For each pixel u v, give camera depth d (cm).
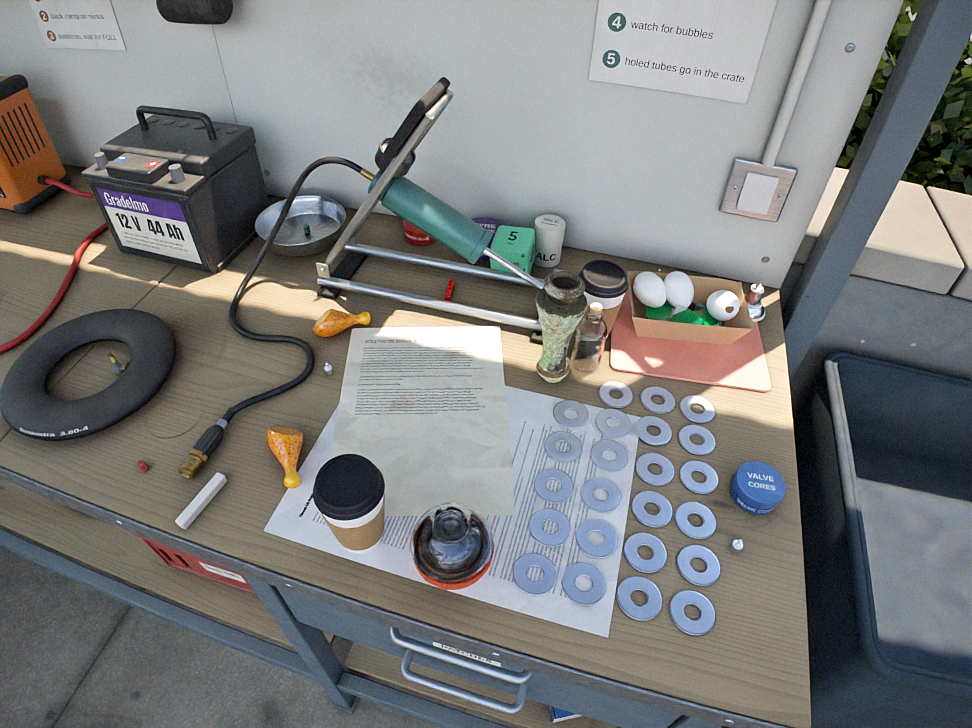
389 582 56.8
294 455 64.5
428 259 90.5
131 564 126.3
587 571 57.5
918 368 92.3
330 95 89.7
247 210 94.3
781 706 48.7
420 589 56.4
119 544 129.6
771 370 77.7
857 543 70.2
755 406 73.2
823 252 79.1
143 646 133.6
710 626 53.7
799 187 78.1
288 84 90.3
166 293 87.6
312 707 126.0
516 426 70.5
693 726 66.2
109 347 79.2
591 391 74.7
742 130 75.3
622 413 71.8
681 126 77.5
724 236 86.8
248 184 92.8
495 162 89.8
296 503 62.7
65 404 68.3
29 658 129.6
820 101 69.6
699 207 84.9
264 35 85.4
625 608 55.0
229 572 115.7
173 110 84.8
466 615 54.7
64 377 75.1
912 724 68.5
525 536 60.5
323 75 87.6
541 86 79.4
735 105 73.4
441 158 92.0
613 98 77.7
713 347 80.0
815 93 69.2
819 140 72.9
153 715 123.0
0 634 133.1
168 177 82.2
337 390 74.3
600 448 68.1
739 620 54.3
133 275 90.8
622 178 85.4
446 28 77.5
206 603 120.9
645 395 74.0
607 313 75.5
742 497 61.9
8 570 145.0
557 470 65.9
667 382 76.0
